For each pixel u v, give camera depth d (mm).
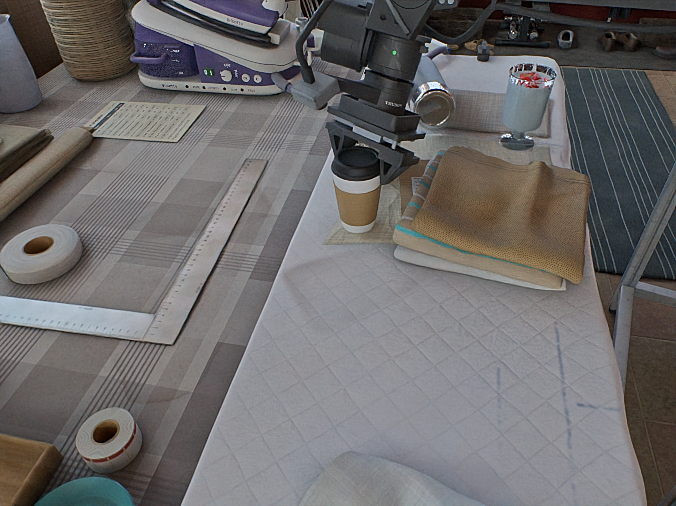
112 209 797
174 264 698
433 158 804
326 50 588
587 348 544
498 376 524
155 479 476
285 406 505
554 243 612
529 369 529
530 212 651
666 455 1360
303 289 625
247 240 730
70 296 659
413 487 421
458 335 564
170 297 646
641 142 2532
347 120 615
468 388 514
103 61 1132
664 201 1422
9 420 527
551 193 688
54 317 628
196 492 446
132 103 1071
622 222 2077
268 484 449
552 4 3817
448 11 3754
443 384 518
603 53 3382
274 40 1051
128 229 758
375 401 507
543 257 587
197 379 556
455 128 909
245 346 587
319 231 704
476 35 3571
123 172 875
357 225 678
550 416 486
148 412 528
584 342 550
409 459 459
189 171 870
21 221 783
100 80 1159
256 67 1024
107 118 1024
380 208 735
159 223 766
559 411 489
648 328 1678
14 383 560
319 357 547
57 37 1110
